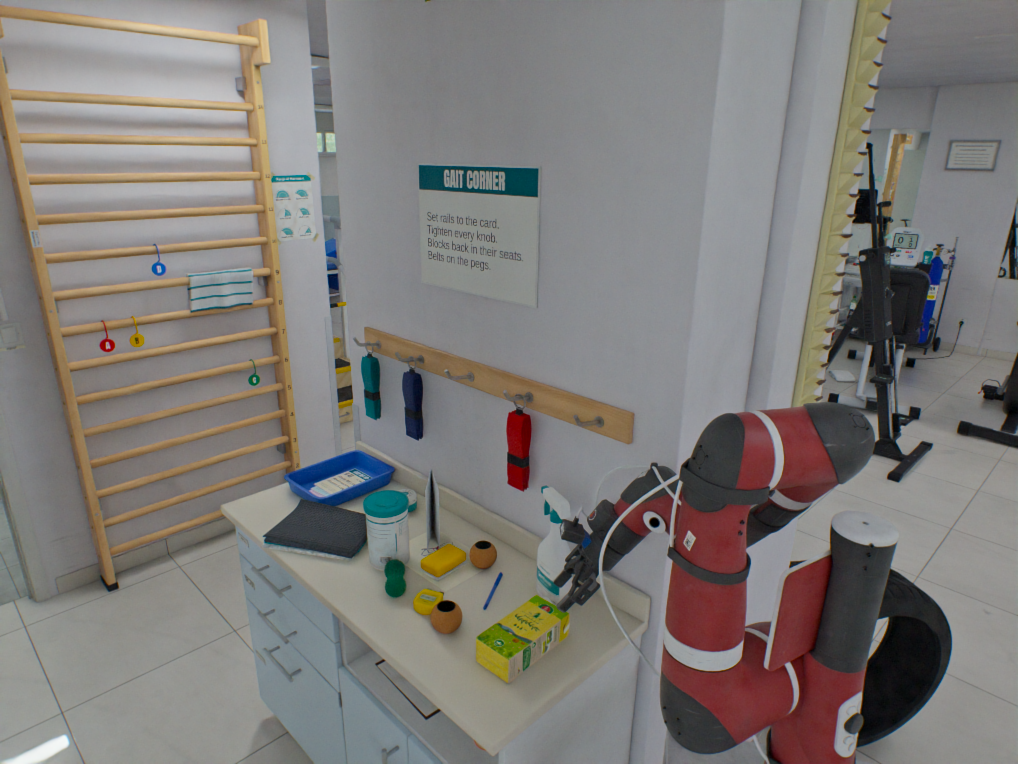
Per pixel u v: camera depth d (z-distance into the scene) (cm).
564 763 139.9
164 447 288.0
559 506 144.0
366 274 198.9
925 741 215.0
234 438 321.3
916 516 352.2
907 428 468.4
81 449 262.2
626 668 149.6
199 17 265.6
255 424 327.4
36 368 256.0
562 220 140.4
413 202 174.9
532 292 150.7
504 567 166.4
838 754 96.5
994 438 444.7
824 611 92.2
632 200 127.0
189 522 305.2
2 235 238.3
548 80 134.6
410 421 188.4
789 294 139.8
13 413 254.3
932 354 649.6
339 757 179.1
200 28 266.8
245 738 213.4
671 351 128.5
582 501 155.3
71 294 249.0
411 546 174.8
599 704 144.6
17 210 239.6
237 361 312.8
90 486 267.9
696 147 115.3
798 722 99.3
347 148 191.0
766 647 98.4
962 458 421.9
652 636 149.2
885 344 407.4
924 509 359.4
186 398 300.1
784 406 153.8
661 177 121.4
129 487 281.6
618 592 150.6
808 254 141.8
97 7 241.2
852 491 378.2
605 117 127.0
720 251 124.4
